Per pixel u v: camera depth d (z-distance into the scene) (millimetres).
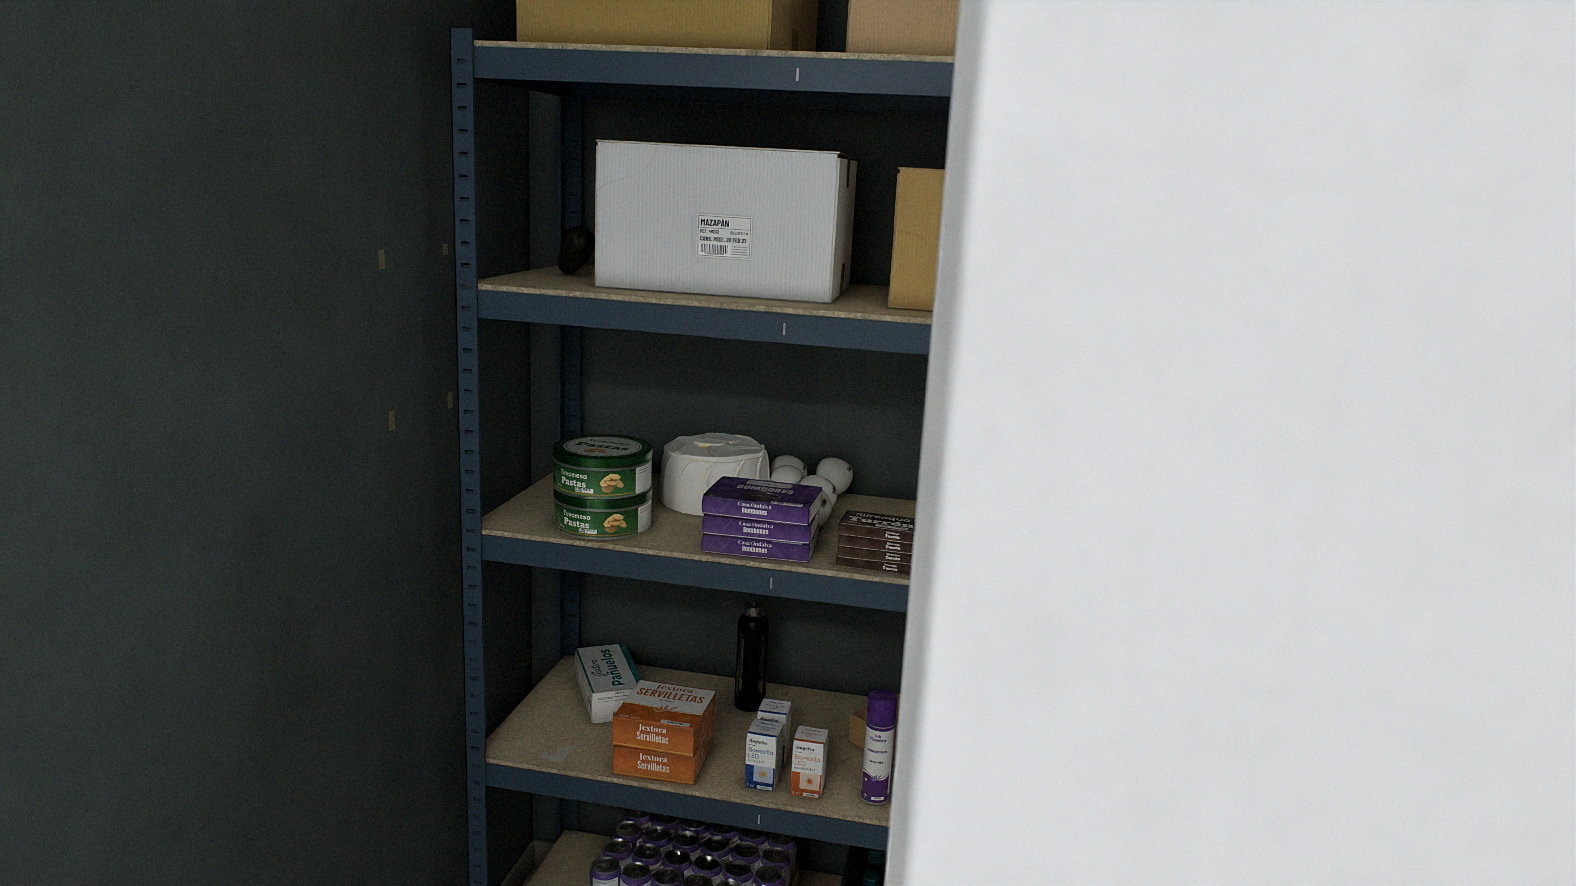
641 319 1878
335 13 1660
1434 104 92
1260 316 99
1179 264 99
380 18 1778
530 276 2090
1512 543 99
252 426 1564
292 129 1587
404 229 1912
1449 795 106
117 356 1309
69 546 1267
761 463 2221
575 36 1849
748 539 1955
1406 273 96
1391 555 102
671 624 2577
